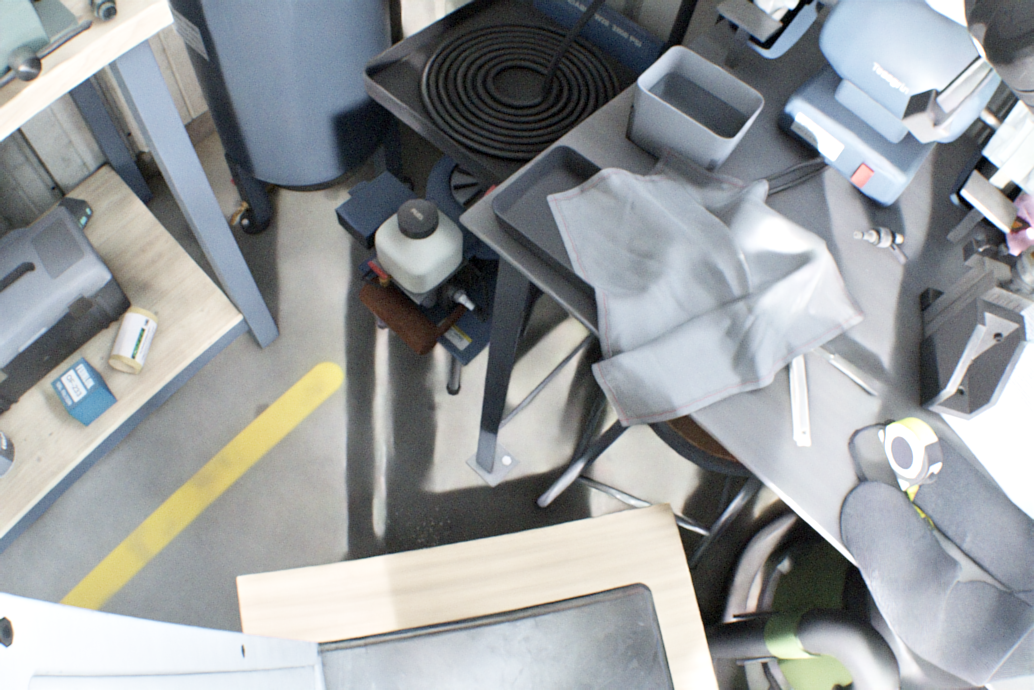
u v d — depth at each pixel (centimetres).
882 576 52.6
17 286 111.7
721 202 65.2
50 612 10.6
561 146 64.4
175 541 128.7
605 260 62.6
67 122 130.7
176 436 137.6
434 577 60.8
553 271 62.1
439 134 93.0
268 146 128.7
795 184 68.7
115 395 123.6
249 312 133.4
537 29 106.7
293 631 57.6
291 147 129.4
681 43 96.2
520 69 103.9
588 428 124.6
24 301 110.6
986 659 48.6
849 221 68.1
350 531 133.4
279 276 155.1
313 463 138.3
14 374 115.0
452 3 135.6
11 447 114.9
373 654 36.0
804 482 55.9
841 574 100.5
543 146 96.1
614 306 57.7
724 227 60.2
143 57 74.1
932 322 61.9
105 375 125.0
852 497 55.3
